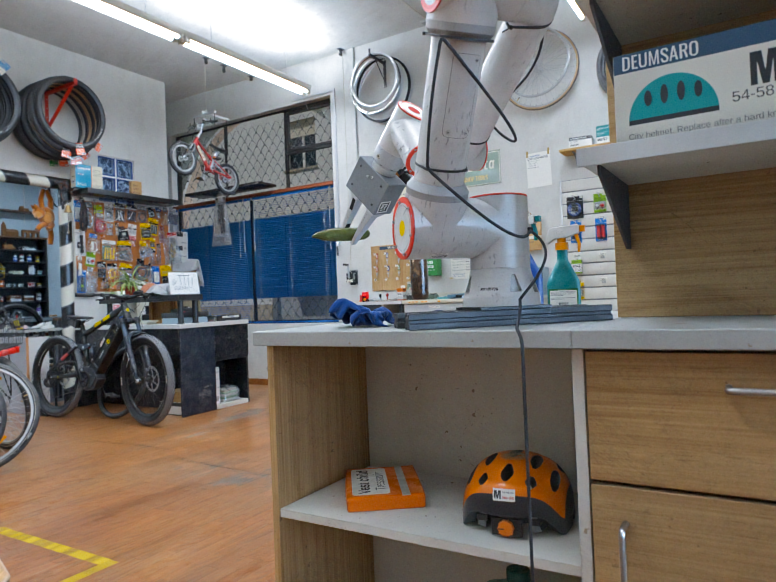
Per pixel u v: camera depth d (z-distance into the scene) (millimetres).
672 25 1164
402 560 1543
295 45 6074
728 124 929
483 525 1122
